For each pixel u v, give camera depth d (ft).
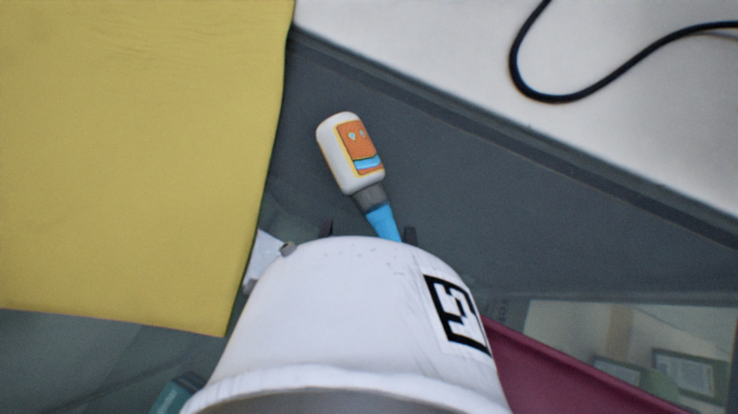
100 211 0.557
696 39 0.707
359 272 0.266
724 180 0.606
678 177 0.606
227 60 0.653
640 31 0.711
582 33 0.707
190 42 0.671
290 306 0.245
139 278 0.521
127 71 0.647
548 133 0.633
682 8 0.734
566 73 0.674
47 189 0.563
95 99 0.626
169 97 0.630
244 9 0.695
